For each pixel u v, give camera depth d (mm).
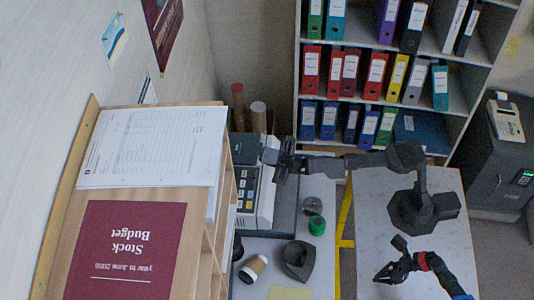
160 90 1372
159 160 861
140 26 1089
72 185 848
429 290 1581
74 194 847
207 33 1942
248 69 2242
